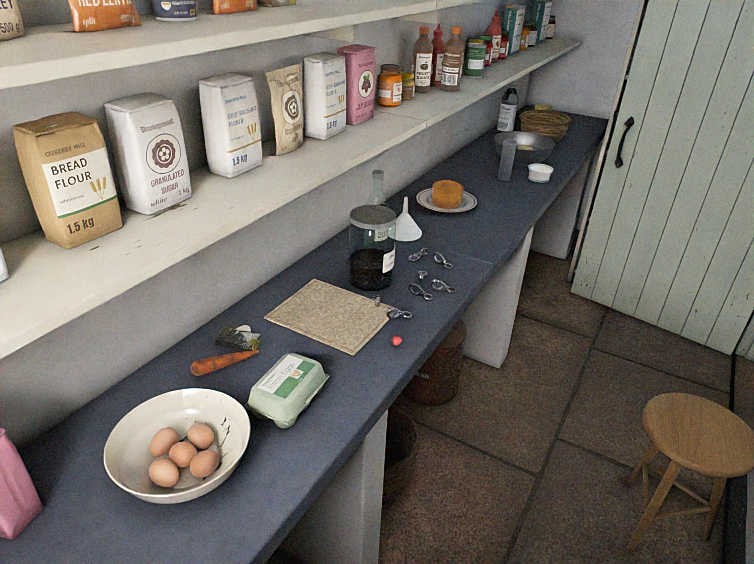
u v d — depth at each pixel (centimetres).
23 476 84.0
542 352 265.3
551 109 318.0
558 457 211.5
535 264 337.7
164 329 123.5
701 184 245.1
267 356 123.9
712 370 258.6
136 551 84.2
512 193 209.3
